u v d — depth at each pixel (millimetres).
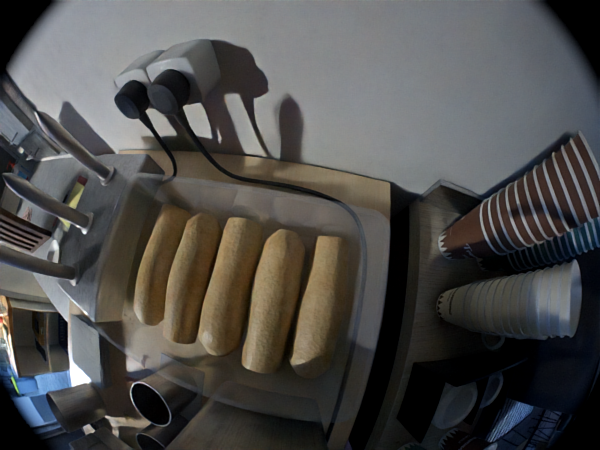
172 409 133
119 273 217
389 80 151
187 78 138
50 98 116
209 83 161
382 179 322
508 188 153
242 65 163
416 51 110
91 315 160
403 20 86
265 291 201
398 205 393
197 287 208
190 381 197
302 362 182
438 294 277
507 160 171
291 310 208
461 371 171
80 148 150
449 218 322
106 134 280
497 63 74
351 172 325
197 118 250
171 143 317
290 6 96
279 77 176
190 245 215
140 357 211
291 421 144
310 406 181
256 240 233
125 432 140
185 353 223
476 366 175
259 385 216
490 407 162
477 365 178
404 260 350
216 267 216
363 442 227
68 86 119
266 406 167
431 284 283
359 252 278
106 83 153
